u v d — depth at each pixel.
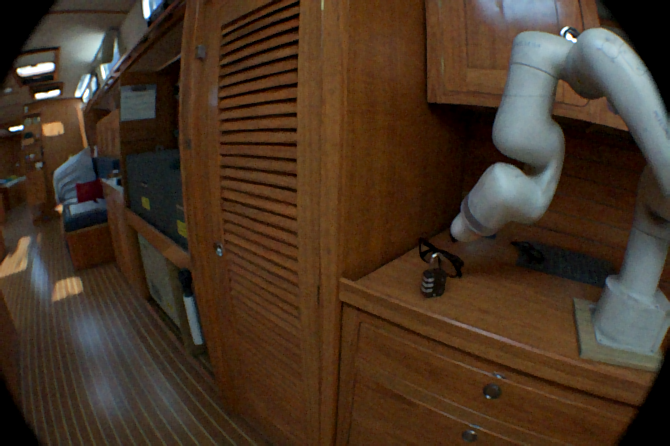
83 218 2.108
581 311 0.413
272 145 0.596
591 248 0.696
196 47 0.673
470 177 0.930
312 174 0.525
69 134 3.617
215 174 0.745
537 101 0.331
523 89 0.336
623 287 0.318
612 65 0.193
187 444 0.892
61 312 1.536
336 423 0.690
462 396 0.434
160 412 1.015
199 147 0.773
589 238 0.696
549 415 0.329
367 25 0.455
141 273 1.769
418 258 0.685
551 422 0.327
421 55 0.604
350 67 0.451
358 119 0.493
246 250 0.741
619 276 0.337
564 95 0.441
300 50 0.477
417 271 0.621
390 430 0.563
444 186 0.826
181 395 1.131
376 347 0.538
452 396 0.447
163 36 1.201
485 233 0.459
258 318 0.770
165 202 1.141
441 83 0.613
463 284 0.563
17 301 1.513
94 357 1.233
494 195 0.398
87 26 1.316
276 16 0.504
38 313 1.456
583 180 0.679
